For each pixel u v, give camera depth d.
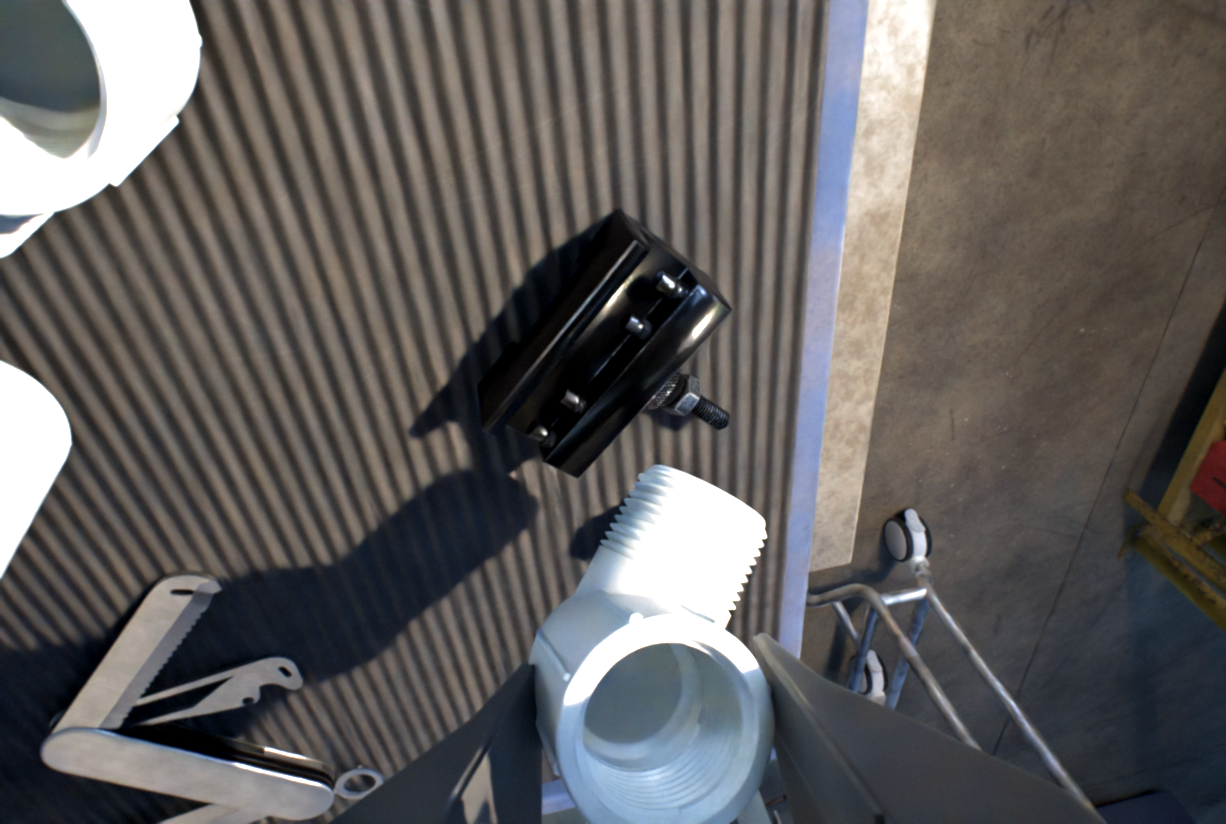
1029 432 1.706
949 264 1.402
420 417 0.206
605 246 0.176
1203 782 3.127
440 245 0.179
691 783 0.140
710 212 0.187
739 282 0.200
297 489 0.212
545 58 0.160
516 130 0.167
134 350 0.180
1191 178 1.391
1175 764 2.968
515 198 0.176
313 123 0.159
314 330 0.186
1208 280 1.542
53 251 0.164
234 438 0.199
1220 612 1.797
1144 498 1.928
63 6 0.135
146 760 0.250
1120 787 2.994
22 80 0.140
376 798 0.106
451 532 0.232
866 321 0.289
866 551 1.844
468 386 0.203
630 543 0.161
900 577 1.931
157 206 0.163
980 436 1.684
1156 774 2.986
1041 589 2.081
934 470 1.721
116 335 0.177
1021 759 2.680
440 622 0.255
